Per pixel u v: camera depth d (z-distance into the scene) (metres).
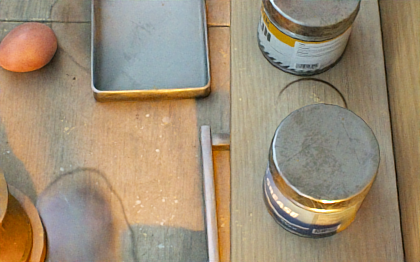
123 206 0.980
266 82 0.670
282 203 0.581
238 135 0.647
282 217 0.600
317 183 0.553
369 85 0.671
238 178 0.631
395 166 0.644
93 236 0.962
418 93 0.583
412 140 0.596
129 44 1.079
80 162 1.005
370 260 0.604
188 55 1.074
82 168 1.001
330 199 0.547
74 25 1.094
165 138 1.023
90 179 0.995
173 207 0.982
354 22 0.699
